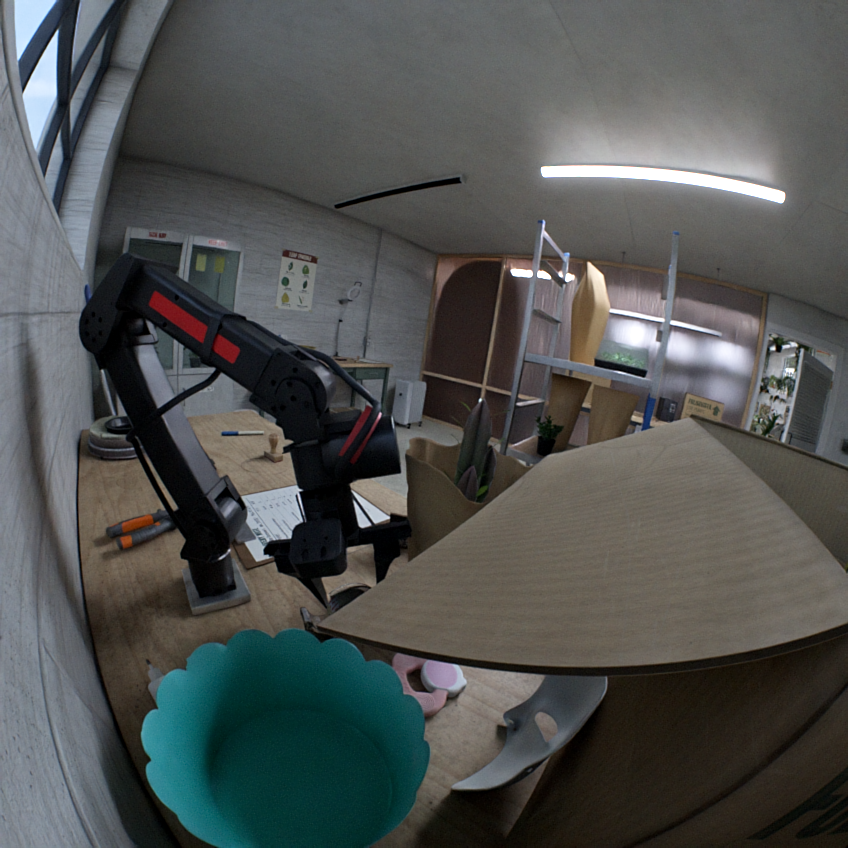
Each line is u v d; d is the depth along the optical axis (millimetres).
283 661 239
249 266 2658
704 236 1804
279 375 296
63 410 444
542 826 108
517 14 601
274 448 835
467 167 1938
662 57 557
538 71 889
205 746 169
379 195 2543
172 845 76
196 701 176
